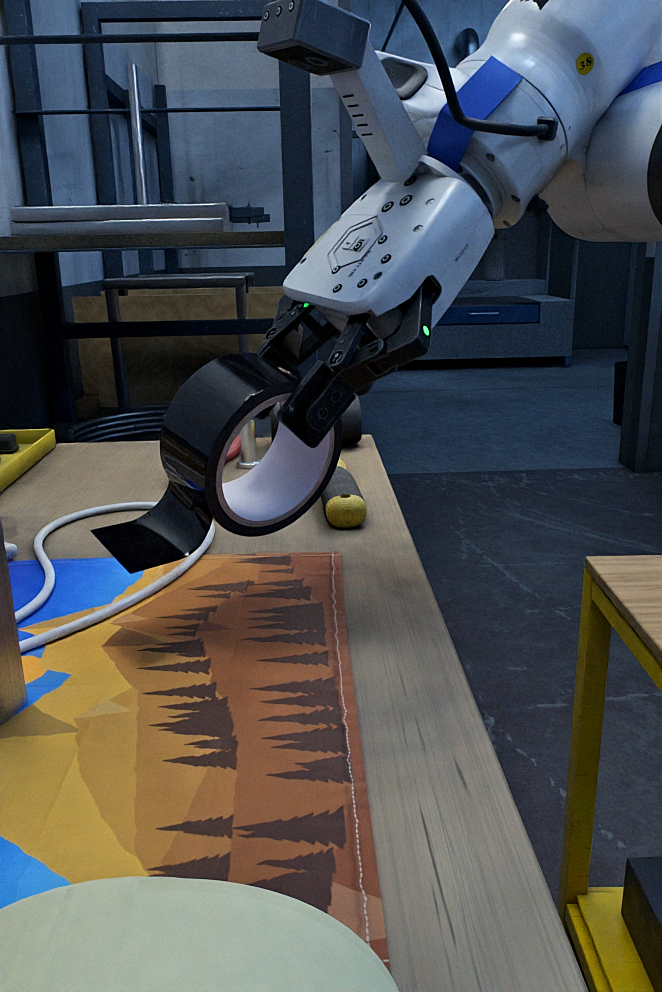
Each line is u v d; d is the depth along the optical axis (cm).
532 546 297.5
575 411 530.7
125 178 263.4
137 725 38.5
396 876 29.1
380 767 35.2
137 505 70.5
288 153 103.4
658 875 109.4
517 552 292.0
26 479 81.0
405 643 46.1
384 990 12.1
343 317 46.9
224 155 341.8
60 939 11.1
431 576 272.6
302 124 102.5
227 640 46.6
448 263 44.7
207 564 57.9
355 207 49.8
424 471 398.5
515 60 45.5
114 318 174.9
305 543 61.9
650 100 47.1
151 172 311.1
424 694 40.8
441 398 585.1
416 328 42.3
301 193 104.9
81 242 110.0
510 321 702.6
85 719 39.1
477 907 27.7
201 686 41.7
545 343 709.1
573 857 117.4
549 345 709.8
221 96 335.2
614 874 143.0
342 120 339.0
